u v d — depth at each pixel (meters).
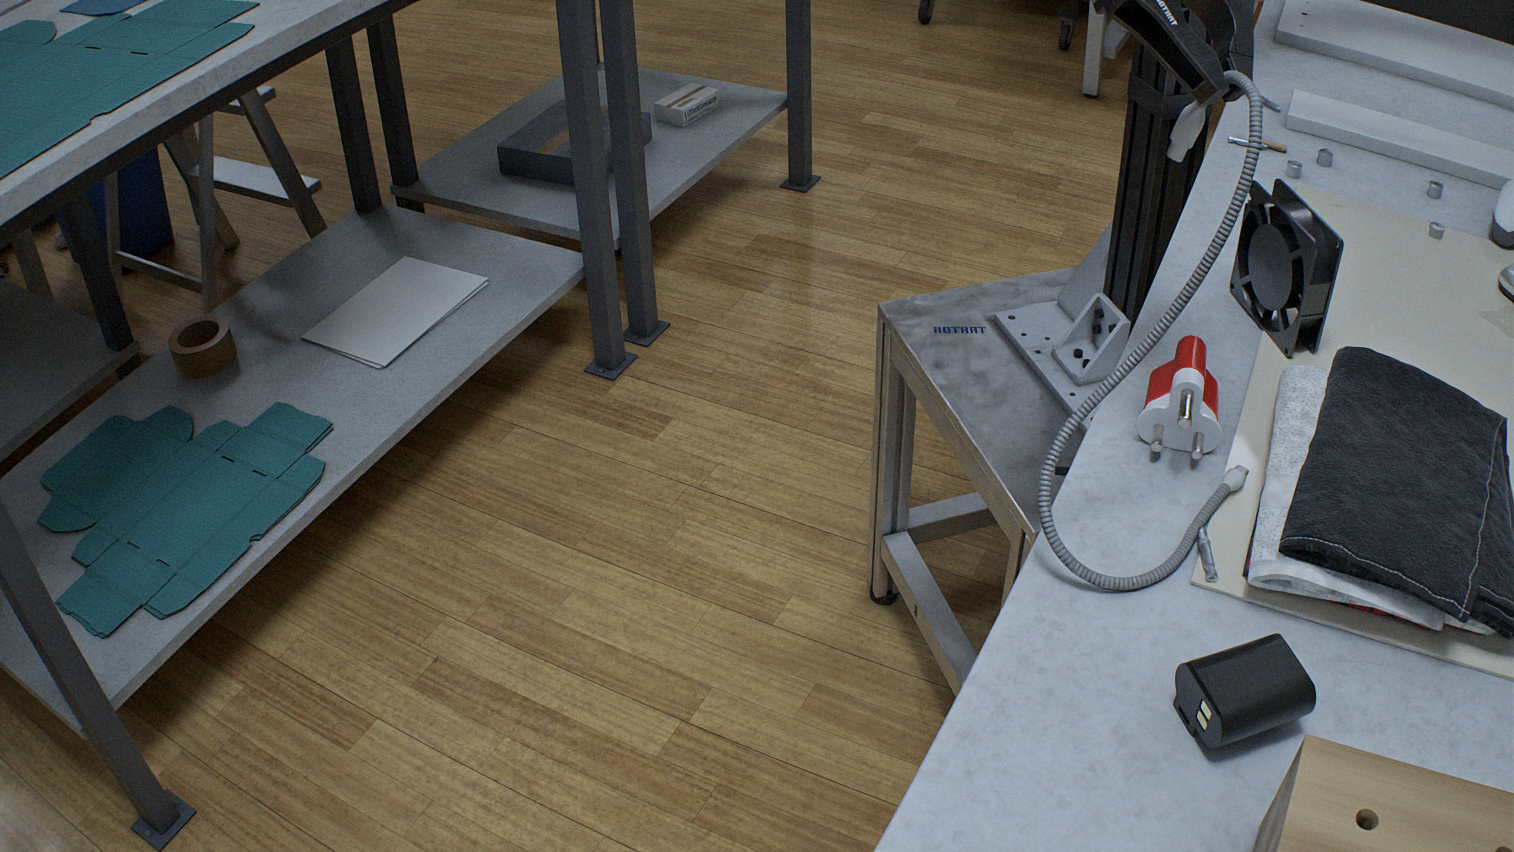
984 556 1.738
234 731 1.491
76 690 1.174
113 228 2.197
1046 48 3.312
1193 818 0.505
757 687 1.560
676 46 3.355
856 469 1.899
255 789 1.416
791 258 2.405
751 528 1.800
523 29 3.537
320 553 1.769
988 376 1.291
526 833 1.380
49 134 1.009
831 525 1.801
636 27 3.497
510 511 1.841
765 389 2.069
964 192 2.613
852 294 2.296
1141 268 1.187
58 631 1.137
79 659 1.172
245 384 1.783
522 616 1.667
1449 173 1.015
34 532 1.511
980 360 1.314
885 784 1.430
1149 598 0.617
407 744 1.485
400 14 3.746
